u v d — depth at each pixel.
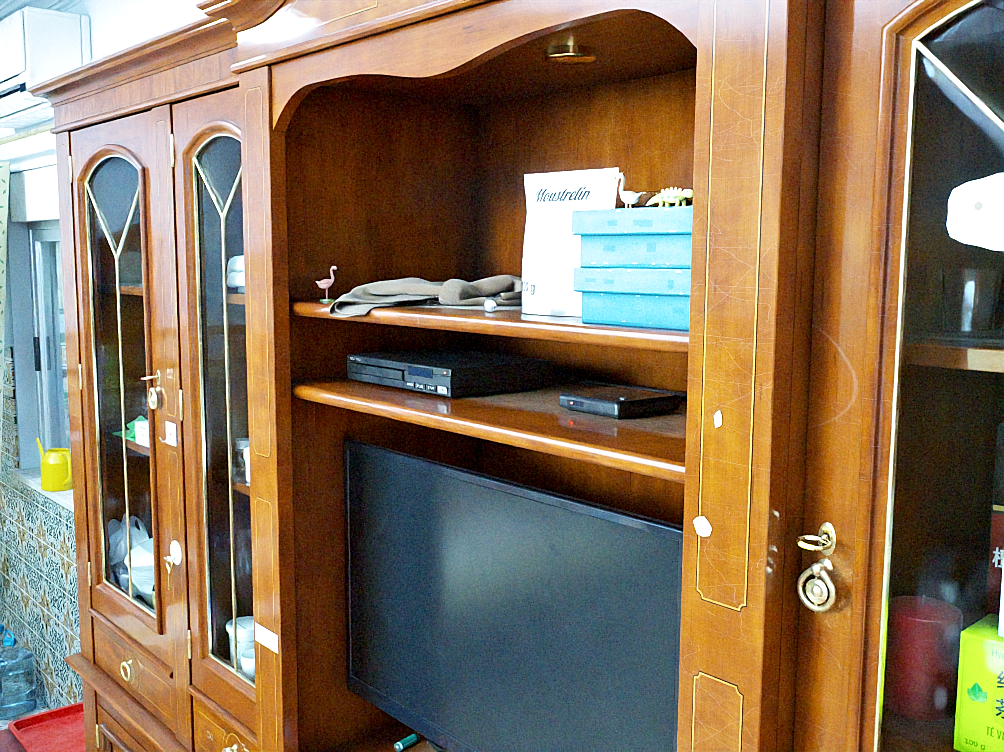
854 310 0.819
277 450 1.493
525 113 1.669
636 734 1.192
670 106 1.438
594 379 1.595
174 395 1.875
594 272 1.047
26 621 4.249
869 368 0.803
